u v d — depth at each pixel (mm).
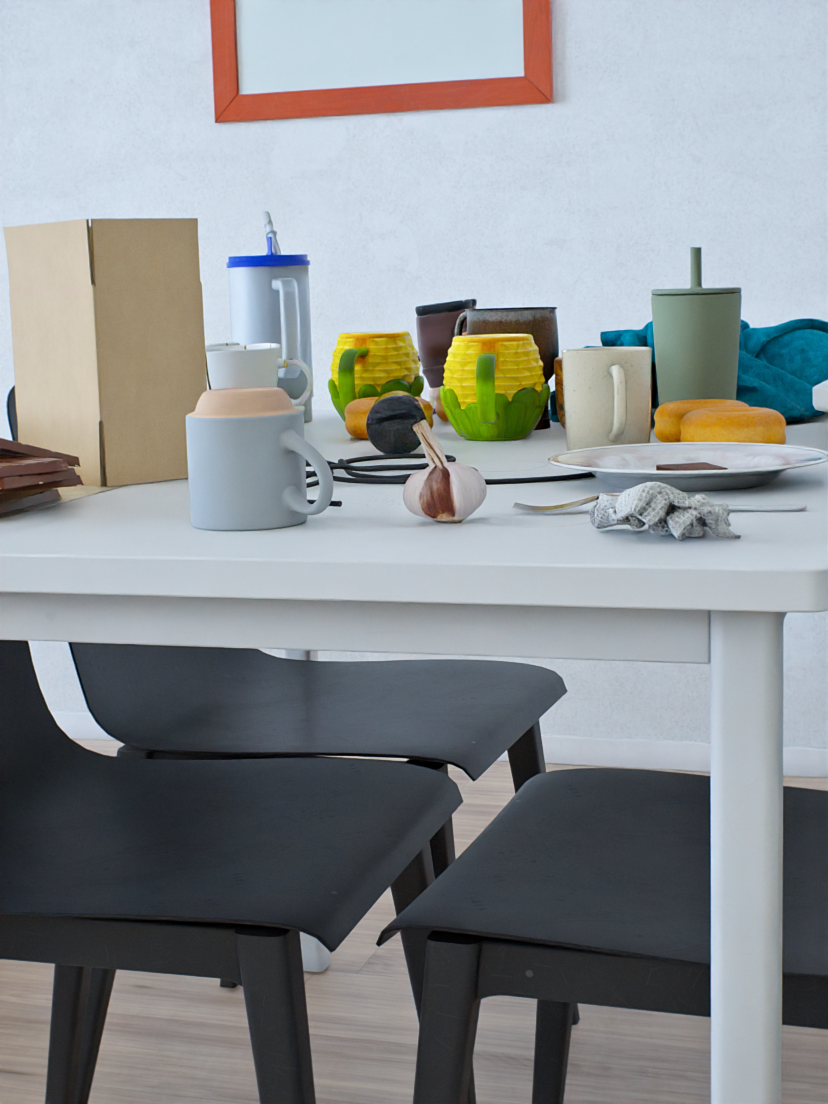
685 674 3219
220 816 1582
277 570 1050
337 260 3287
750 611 1002
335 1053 2094
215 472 1167
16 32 3402
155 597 1121
